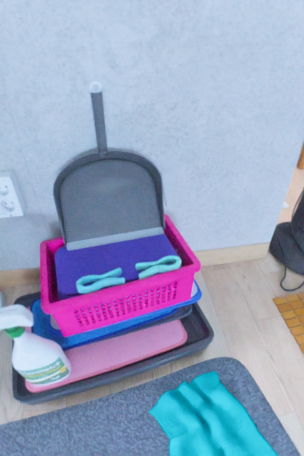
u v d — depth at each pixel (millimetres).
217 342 687
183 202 751
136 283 529
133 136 606
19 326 407
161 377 610
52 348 478
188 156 660
